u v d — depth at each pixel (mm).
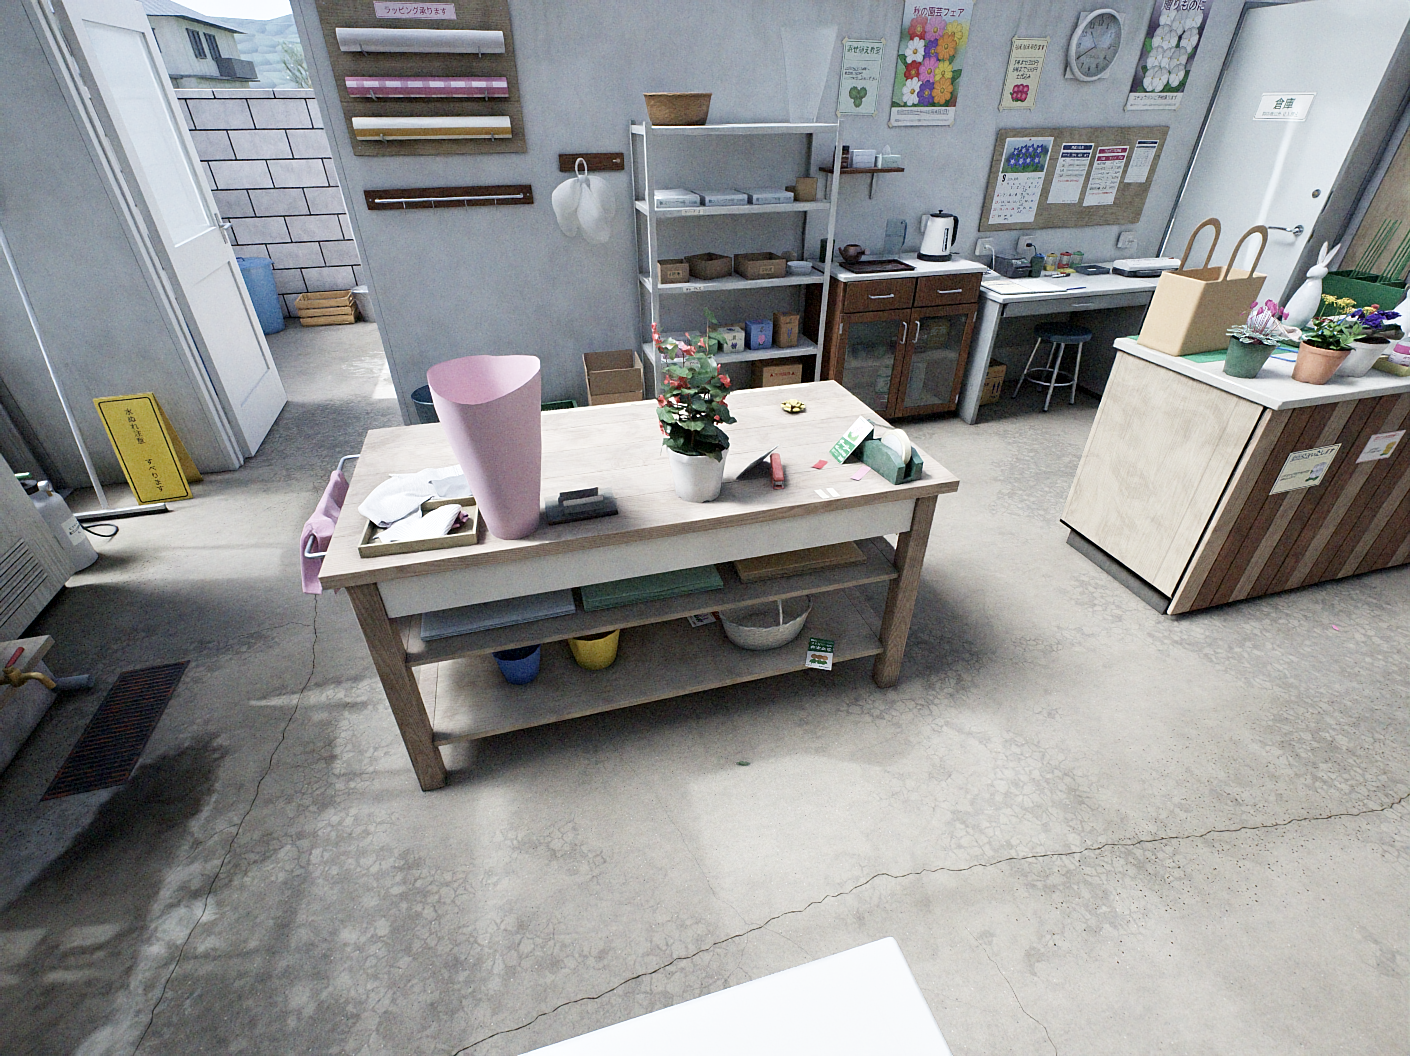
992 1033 1326
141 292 2875
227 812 1745
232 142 5021
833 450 1801
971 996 1381
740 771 1846
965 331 3569
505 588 1531
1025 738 1938
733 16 2926
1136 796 1776
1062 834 1685
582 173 3090
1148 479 2345
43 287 2775
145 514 3008
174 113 3229
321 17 2556
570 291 3352
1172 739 1933
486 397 1447
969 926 1498
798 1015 172
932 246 3481
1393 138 4178
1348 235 4476
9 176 2568
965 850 1650
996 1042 1314
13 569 2249
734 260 3325
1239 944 1464
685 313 3571
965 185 3616
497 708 1831
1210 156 3812
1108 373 3998
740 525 1570
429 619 1688
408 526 1480
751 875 1598
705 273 3194
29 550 2331
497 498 1371
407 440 1889
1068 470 3337
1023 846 1658
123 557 2725
